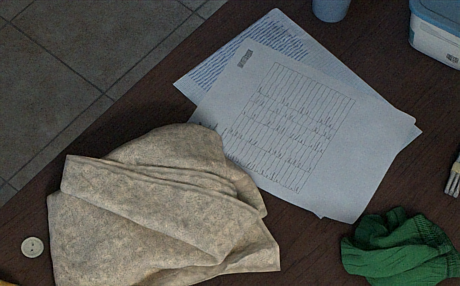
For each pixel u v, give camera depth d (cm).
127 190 163.2
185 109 174.7
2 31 276.0
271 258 163.8
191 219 161.2
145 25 275.9
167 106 175.0
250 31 180.2
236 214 163.0
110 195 162.5
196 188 162.0
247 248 163.6
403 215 166.8
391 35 179.7
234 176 167.1
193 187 162.1
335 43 179.2
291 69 177.2
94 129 173.6
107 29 275.6
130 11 277.6
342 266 164.1
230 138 172.5
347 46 178.9
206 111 174.4
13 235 166.8
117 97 267.9
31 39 275.2
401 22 180.7
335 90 175.6
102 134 173.2
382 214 167.2
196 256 161.6
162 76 177.1
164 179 163.6
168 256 161.0
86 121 265.5
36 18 277.3
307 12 181.6
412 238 162.2
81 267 161.7
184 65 177.9
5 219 167.9
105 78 270.0
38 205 168.7
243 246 164.3
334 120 173.5
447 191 167.6
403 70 177.1
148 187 163.5
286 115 173.9
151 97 175.6
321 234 166.1
